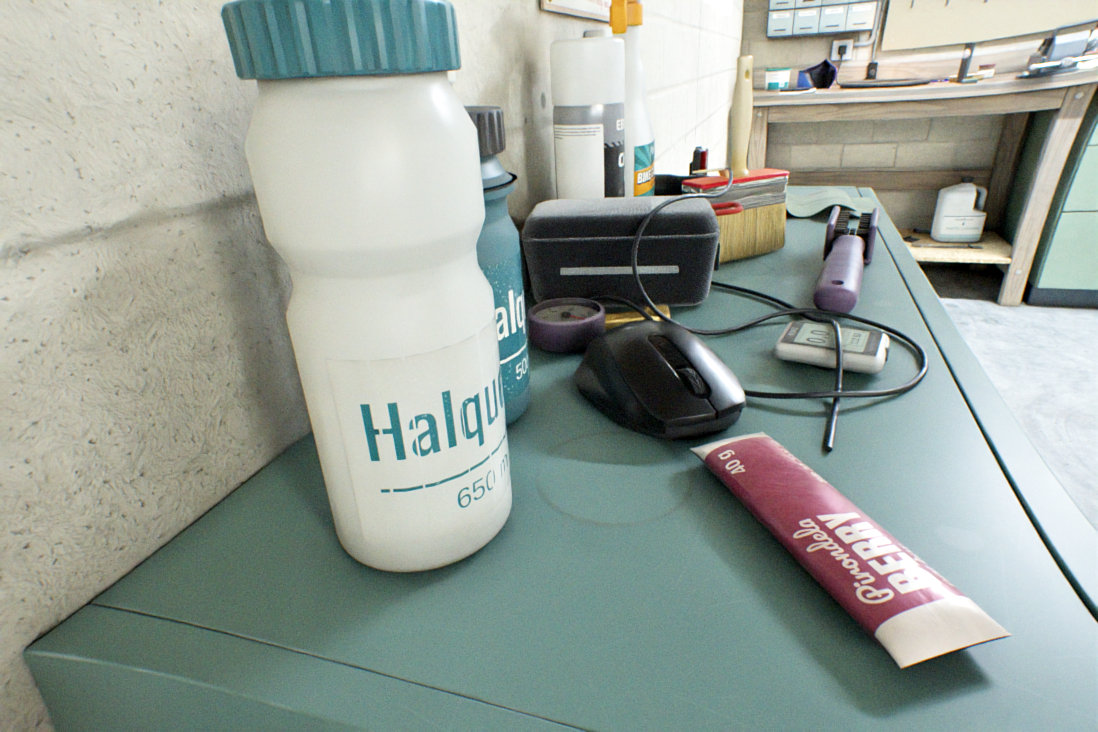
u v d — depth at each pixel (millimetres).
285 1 166
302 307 209
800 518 241
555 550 252
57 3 222
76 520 236
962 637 197
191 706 213
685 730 183
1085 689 195
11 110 211
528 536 260
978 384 362
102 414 240
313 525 274
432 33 184
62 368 226
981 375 372
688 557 245
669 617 219
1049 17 2842
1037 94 2485
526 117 608
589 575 239
